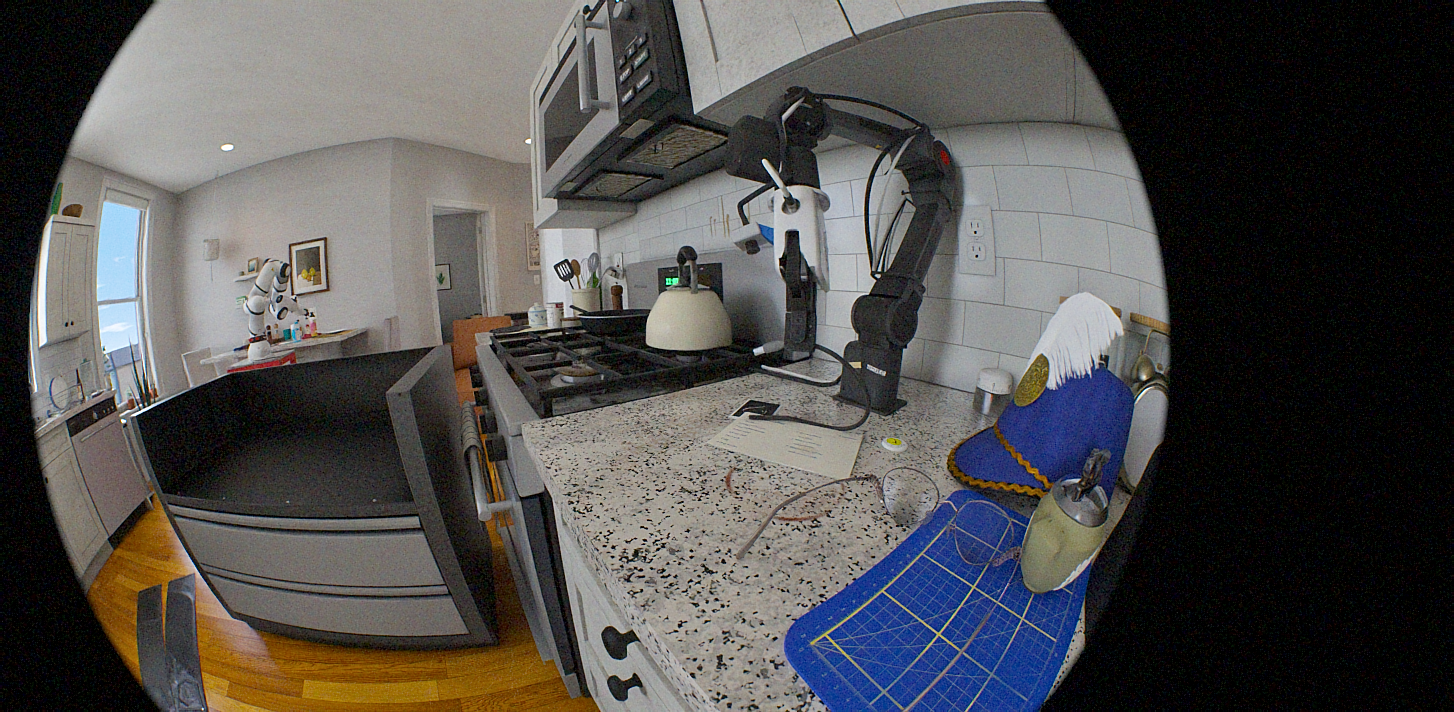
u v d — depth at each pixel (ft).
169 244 4.906
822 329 2.127
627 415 1.470
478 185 11.428
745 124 0.996
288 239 7.493
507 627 2.965
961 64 0.453
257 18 1.589
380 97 5.943
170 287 5.262
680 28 1.387
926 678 0.177
